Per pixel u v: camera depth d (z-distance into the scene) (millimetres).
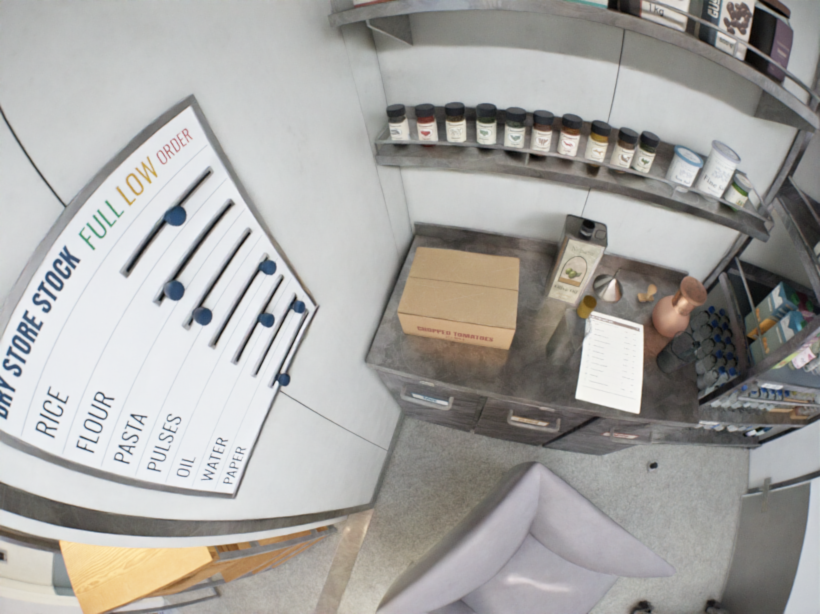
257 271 423
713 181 418
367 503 1242
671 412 641
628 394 703
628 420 696
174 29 190
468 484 1355
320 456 748
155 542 329
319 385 699
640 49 392
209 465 365
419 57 610
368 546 1231
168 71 212
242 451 440
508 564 769
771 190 410
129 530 214
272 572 1155
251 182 397
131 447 239
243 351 419
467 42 544
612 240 871
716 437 1024
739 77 283
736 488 885
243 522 448
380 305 997
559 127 642
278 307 498
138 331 254
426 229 1117
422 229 1124
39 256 130
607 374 749
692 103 418
